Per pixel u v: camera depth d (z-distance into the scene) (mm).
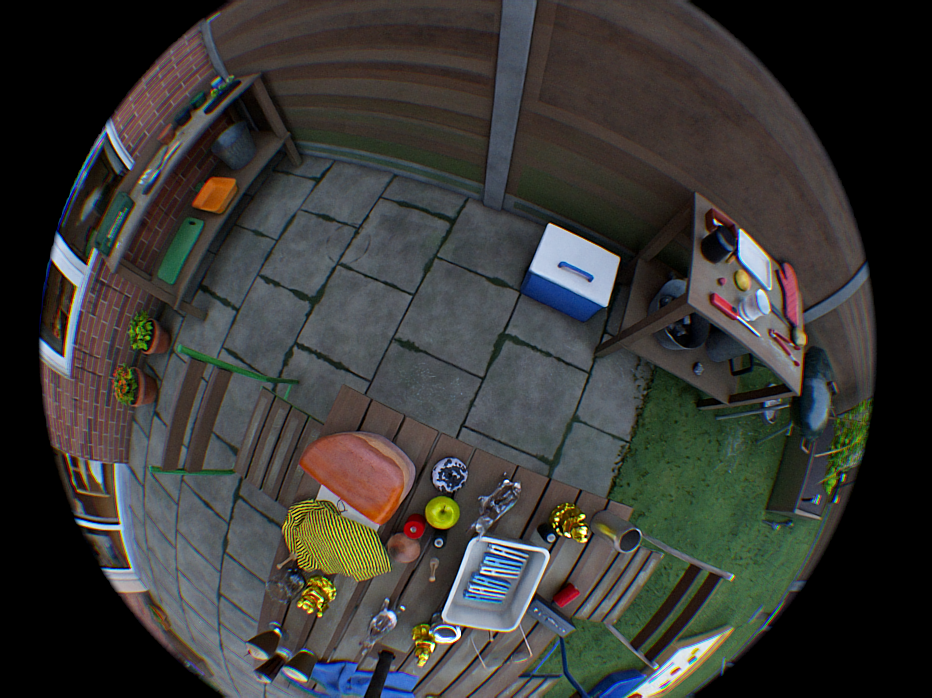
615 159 1016
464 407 1496
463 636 647
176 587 1168
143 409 1468
